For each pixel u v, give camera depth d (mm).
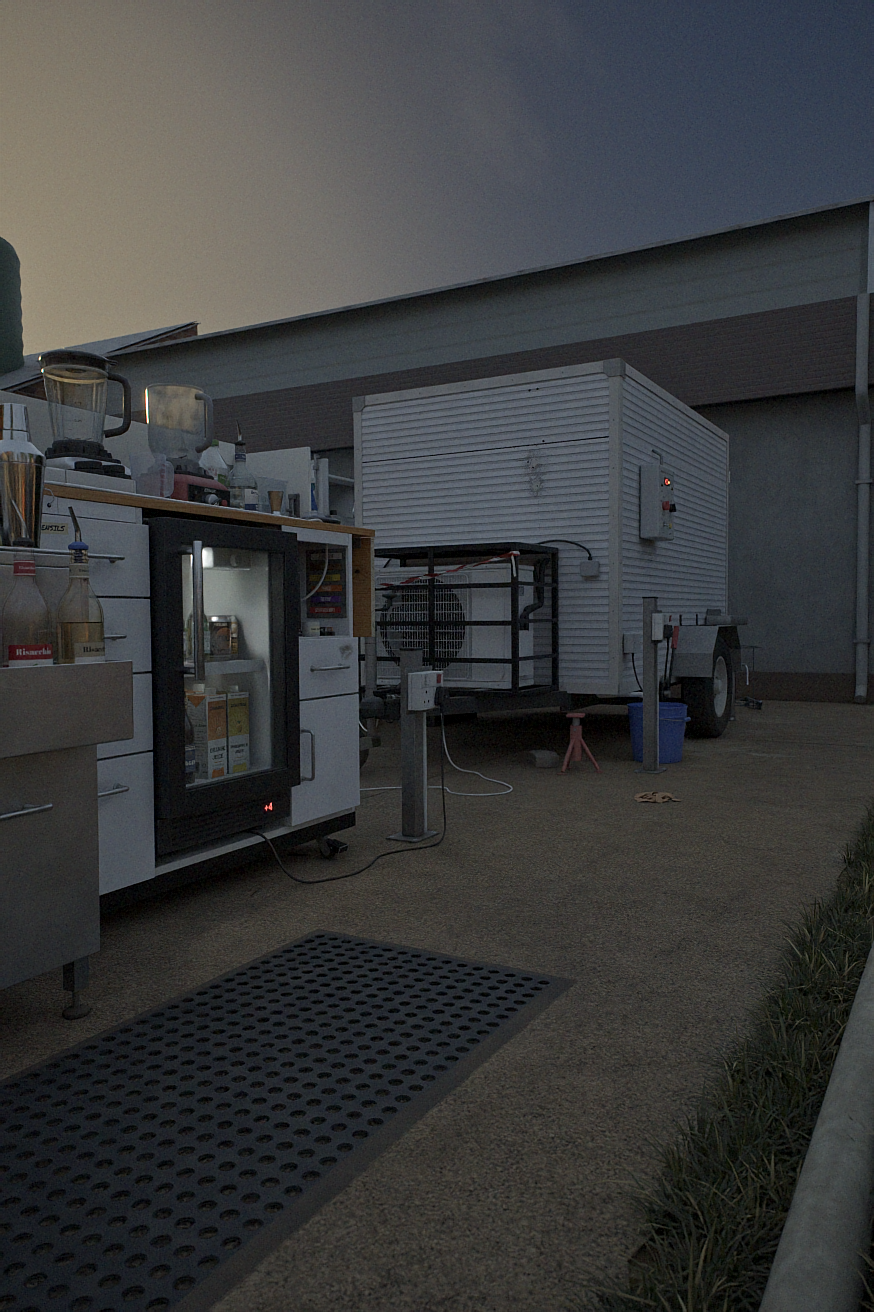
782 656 7323
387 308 9413
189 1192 1131
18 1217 1089
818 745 4855
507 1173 1165
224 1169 1180
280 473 2990
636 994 1700
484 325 8900
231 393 10431
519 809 3304
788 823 3066
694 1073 1412
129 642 2003
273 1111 1302
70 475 1930
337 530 2675
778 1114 1245
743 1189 1099
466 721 6053
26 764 1505
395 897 2287
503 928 2056
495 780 3845
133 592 2011
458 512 4614
